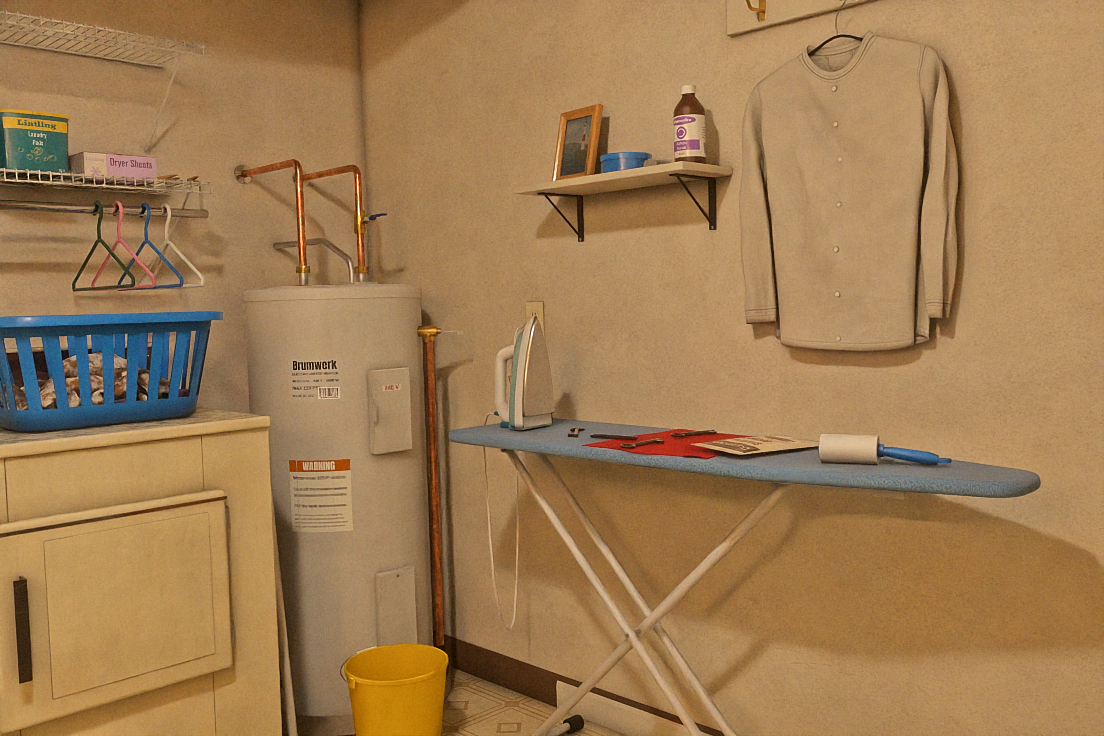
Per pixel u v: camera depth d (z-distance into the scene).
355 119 3.382
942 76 1.923
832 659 2.235
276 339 2.739
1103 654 1.833
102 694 2.065
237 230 3.091
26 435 2.091
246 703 2.331
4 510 1.960
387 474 2.801
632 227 2.573
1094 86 1.784
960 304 1.979
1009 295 1.911
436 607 2.969
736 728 2.437
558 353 2.797
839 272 2.097
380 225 3.368
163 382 2.344
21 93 2.655
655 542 2.585
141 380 2.306
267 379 2.767
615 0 2.566
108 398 2.213
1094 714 1.851
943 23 1.969
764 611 2.357
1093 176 1.794
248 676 2.333
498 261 2.953
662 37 2.466
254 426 2.316
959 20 1.946
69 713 2.022
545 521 2.878
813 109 2.134
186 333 2.312
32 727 2.006
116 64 2.825
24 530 1.951
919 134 1.953
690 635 2.522
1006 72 1.889
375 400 2.741
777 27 2.234
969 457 1.985
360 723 2.524
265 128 3.150
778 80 2.175
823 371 2.205
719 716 2.214
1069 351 1.841
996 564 1.961
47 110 2.700
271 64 3.159
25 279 2.671
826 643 2.243
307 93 3.251
